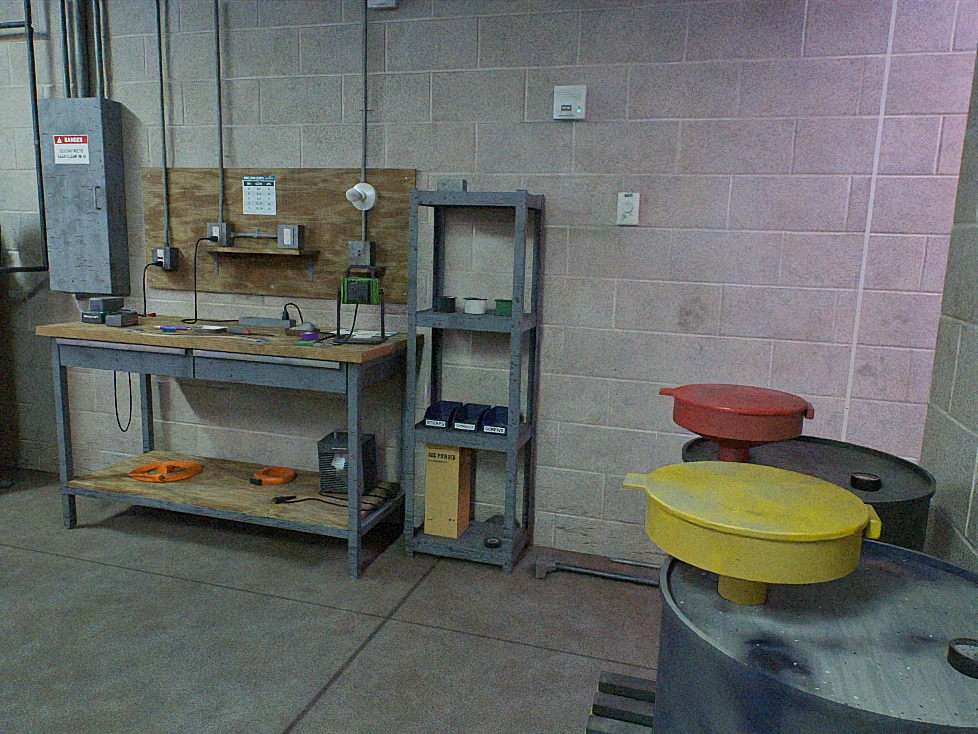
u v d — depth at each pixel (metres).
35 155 3.609
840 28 2.600
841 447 1.639
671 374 2.958
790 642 0.823
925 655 0.806
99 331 3.000
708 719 0.809
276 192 3.328
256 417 3.568
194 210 3.468
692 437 2.972
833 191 2.686
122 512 3.475
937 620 0.883
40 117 3.513
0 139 3.759
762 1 2.659
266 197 3.346
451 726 2.029
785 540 0.790
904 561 1.048
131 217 3.600
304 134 3.263
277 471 3.391
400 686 2.201
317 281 3.337
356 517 2.822
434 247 3.128
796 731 0.728
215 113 3.377
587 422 3.090
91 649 2.344
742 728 0.771
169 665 2.271
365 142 3.151
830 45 2.617
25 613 2.549
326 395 3.436
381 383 3.342
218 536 3.236
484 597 2.762
